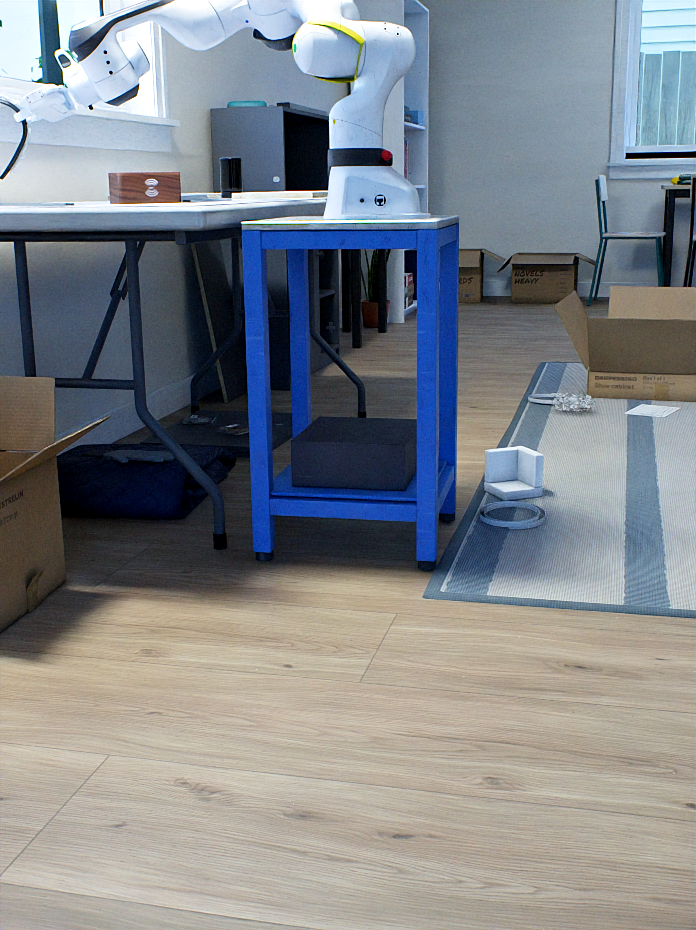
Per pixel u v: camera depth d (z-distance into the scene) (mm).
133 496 2685
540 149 7670
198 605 2143
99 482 2730
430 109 7780
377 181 2270
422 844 1357
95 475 2748
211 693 1770
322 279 5045
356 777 1512
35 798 1471
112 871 1312
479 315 6799
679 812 1418
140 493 2685
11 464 2234
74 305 3264
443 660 1880
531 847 1347
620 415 3804
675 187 6762
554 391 4259
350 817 1417
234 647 1945
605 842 1355
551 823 1397
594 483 2950
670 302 4639
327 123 4872
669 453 3264
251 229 2210
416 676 1820
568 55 7484
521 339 5729
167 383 3958
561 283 7404
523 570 2295
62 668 1870
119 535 2583
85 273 3321
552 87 7556
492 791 1473
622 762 1542
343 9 2301
